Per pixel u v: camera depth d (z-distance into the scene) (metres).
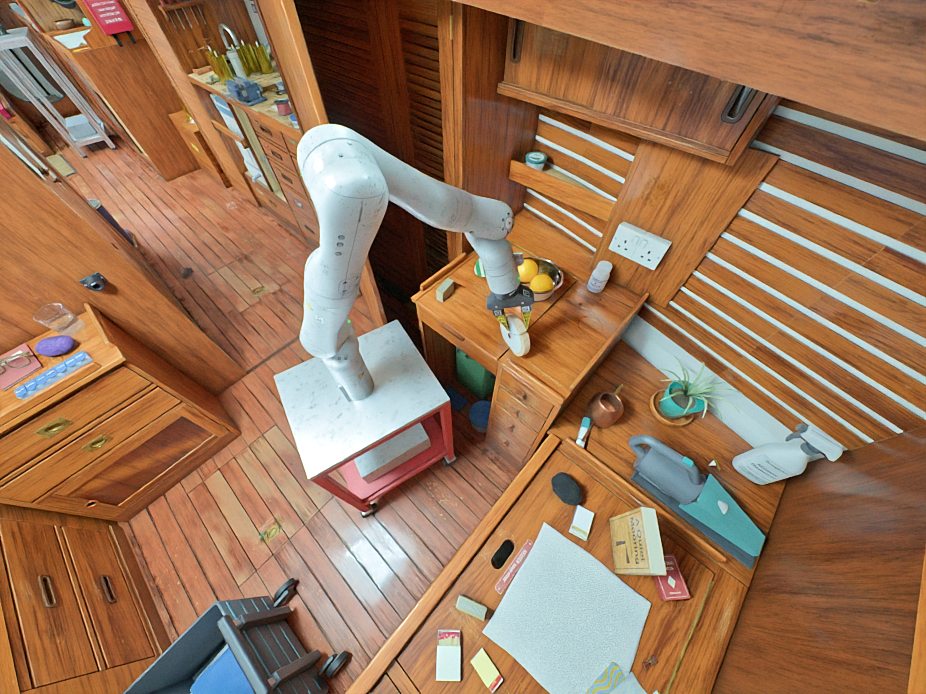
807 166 0.654
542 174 1.060
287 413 0.955
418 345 1.919
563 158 1.106
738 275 0.846
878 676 0.487
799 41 0.258
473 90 0.830
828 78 0.255
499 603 0.804
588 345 0.978
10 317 1.028
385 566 1.311
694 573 0.829
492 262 0.690
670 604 0.795
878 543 0.614
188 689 1.047
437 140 0.971
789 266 0.753
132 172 3.145
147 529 1.402
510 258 0.696
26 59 4.008
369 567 1.310
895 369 0.683
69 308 1.121
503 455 1.510
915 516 0.589
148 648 1.111
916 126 0.233
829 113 0.595
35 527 1.095
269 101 1.740
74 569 1.106
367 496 1.256
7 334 1.044
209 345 1.571
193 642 0.980
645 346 1.199
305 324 0.663
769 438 0.982
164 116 2.777
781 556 0.792
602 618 0.781
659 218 0.900
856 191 0.612
